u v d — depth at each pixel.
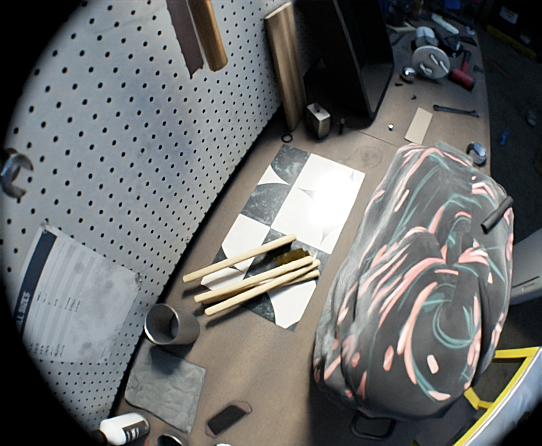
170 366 0.478
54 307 0.231
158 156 0.366
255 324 0.530
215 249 0.597
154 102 0.310
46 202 0.198
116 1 0.164
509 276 0.325
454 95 0.811
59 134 0.188
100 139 0.250
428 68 0.800
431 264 0.295
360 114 0.755
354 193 0.646
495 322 0.259
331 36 0.537
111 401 0.381
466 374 0.239
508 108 2.140
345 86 0.668
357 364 0.276
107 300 0.344
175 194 0.454
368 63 0.839
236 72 0.452
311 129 0.720
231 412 0.440
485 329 0.256
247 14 0.383
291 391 0.470
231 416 0.436
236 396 0.463
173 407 0.438
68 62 0.157
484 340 0.254
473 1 2.381
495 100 2.175
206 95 0.408
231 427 0.431
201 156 0.475
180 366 0.482
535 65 2.765
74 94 0.185
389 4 1.120
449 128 0.740
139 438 0.392
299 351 0.506
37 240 0.194
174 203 0.452
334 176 0.666
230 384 0.475
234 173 0.681
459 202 0.328
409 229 0.338
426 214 0.336
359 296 0.321
